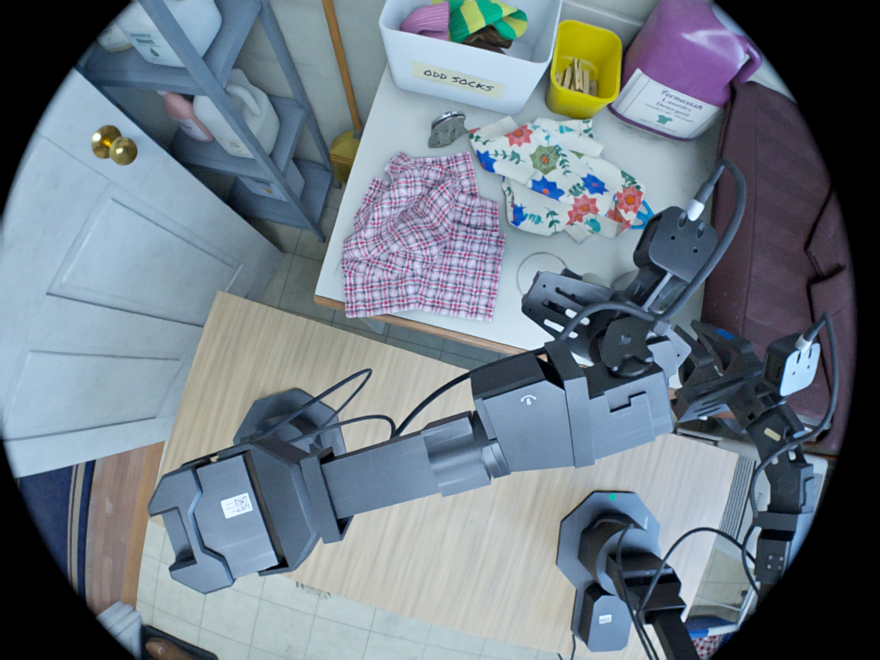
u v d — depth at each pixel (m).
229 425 0.697
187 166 1.108
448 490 0.244
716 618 1.353
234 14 0.665
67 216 0.602
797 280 0.495
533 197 0.618
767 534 0.310
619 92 0.601
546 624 0.664
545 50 0.543
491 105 0.628
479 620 0.664
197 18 0.590
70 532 1.387
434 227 0.581
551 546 0.680
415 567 0.674
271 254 1.412
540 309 0.330
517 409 0.220
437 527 0.682
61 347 0.732
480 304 0.605
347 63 0.892
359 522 0.681
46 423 0.758
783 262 0.497
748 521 0.965
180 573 0.253
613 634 0.611
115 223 0.720
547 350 0.245
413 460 0.252
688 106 0.554
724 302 0.496
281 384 0.706
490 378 0.236
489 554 0.678
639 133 0.646
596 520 0.670
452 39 0.543
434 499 0.688
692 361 0.432
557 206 0.607
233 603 1.383
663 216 0.257
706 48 0.444
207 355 0.710
